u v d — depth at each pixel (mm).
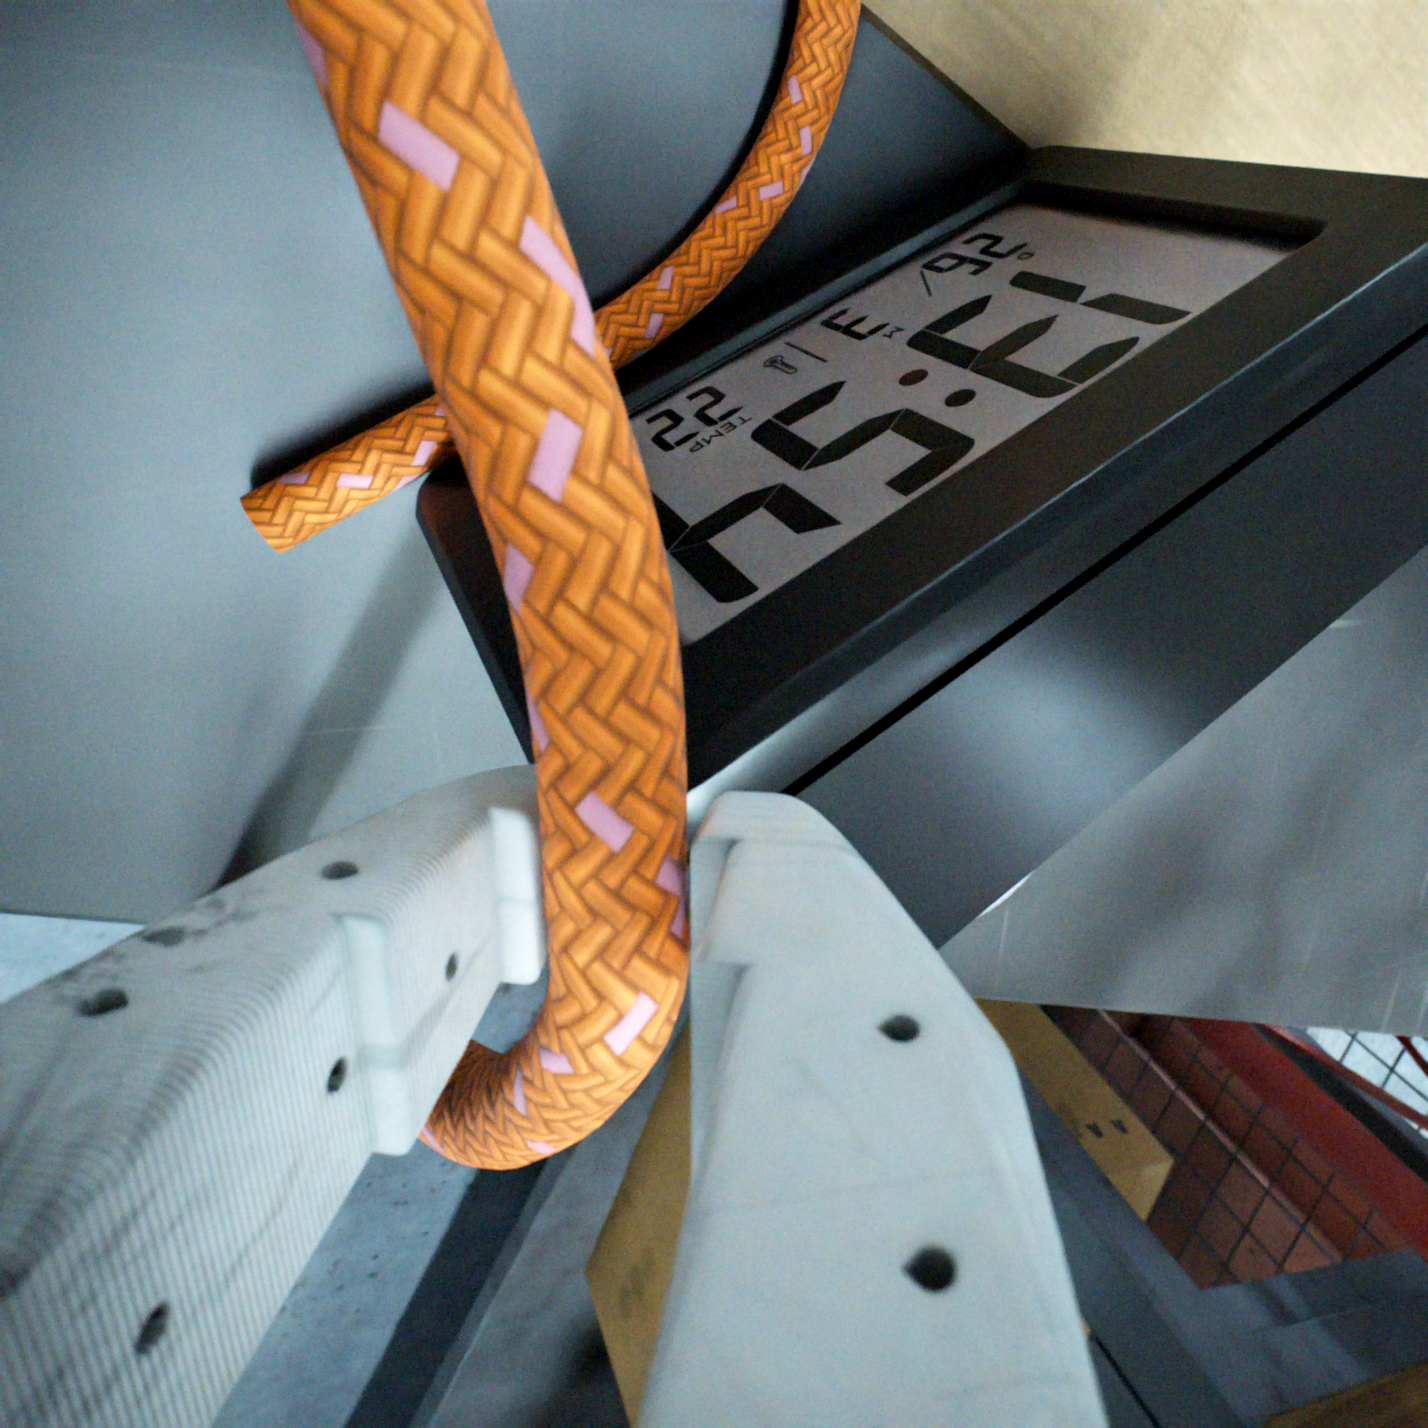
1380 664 275
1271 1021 309
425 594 140
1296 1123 719
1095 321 114
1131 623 93
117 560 120
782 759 77
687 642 90
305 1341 1228
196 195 113
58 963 956
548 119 129
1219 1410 570
